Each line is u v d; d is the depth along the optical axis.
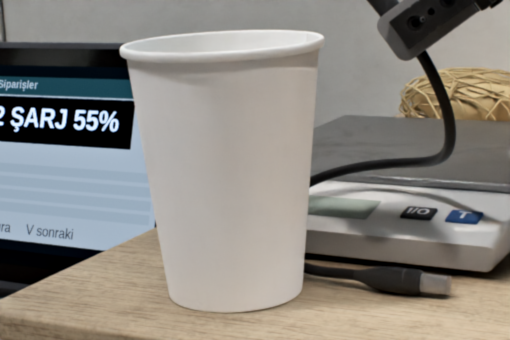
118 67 0.909
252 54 0.446
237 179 0.463
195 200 0.469
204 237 0.473
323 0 1.046
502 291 0.492
